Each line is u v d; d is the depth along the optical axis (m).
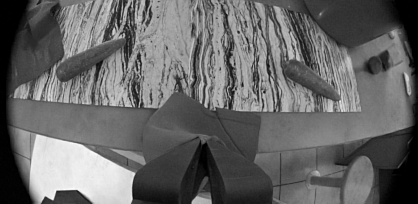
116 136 0.284
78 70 0.275
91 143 0.273
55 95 0.278
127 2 0.354
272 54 0.361
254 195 0.065
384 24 0.232
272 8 0.399
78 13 0.333
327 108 0.348
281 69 0.354
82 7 0.339
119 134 0.286
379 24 0.243
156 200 0.063
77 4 0.340
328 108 0.348
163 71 0.321
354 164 0.644
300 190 1.020
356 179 0.628
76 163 0.377
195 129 0.301
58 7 0.336
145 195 0.063
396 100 0.416
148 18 0.348
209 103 0.317
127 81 0.308
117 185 0.383
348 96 0.367
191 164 0.094
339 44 0.408
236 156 0.098
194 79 0.325
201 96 0.318
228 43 0.353
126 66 0.315
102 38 0.323
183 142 0.155
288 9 0.413
